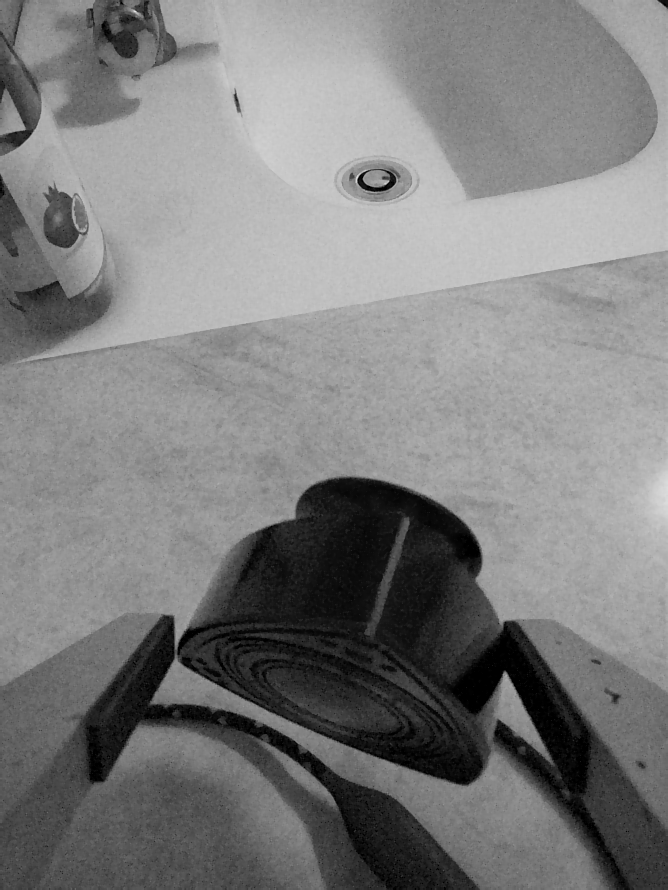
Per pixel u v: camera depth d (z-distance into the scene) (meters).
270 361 0.228
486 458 0.200
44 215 0.235
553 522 0.186
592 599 0.172
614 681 0.082
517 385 0.216
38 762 0.064
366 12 0.642
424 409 0.212
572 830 0.141
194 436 0.210
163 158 0.365
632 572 0.176
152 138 0.378
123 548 0.188
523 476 0.195
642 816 0.059
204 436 0.210
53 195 0.235
